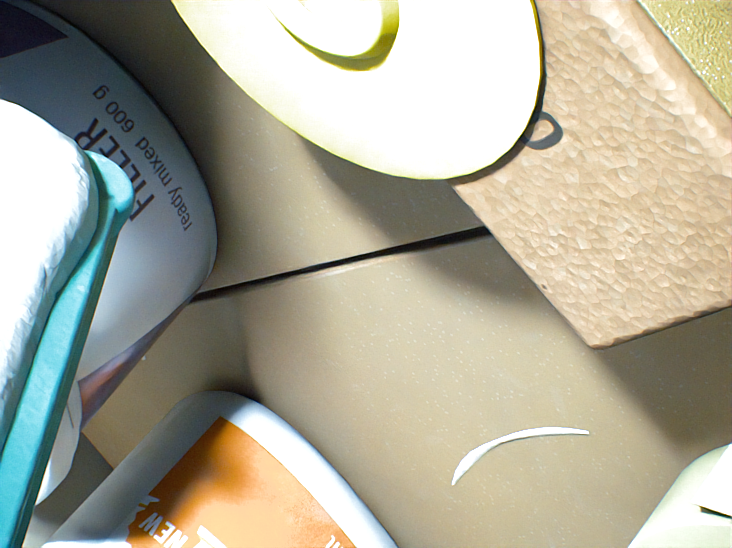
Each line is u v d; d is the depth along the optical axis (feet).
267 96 1.149
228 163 1.410
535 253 1.104
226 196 1.442
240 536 1.552
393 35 1.035
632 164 1.002
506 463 1.456
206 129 1.397
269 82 1.138
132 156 1.383
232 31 1.126
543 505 1.465
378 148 1.116
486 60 1.006
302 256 1.434
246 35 1.120
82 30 1.409
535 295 1.289
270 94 1.145
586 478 1.403
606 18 0.943
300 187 1.373
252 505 1.565
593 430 1.355
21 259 0.263
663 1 0.954
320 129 1.138
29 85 1.360
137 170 1.385
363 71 1.075
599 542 1.451
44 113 1.353
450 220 1.290
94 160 0.294
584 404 1.340
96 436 1.890
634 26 0.946
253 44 1.121
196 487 1.556
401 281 1.376
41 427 0.248
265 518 1.567
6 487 0.237
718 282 1.023
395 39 1.039
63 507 1.973
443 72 1.033
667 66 0.951
